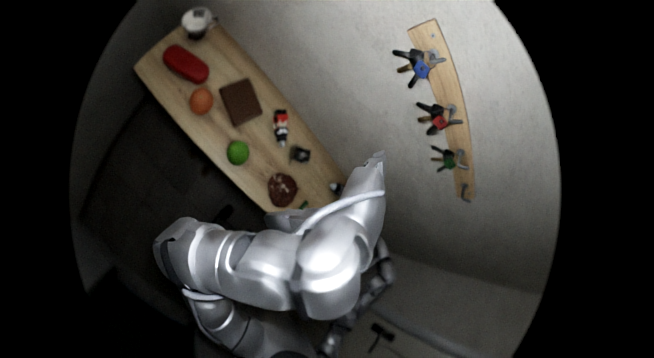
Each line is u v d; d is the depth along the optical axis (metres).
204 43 0.326
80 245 0.330
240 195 1.244
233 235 0.135
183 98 0.324
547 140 0.088
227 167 0.411
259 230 1.344
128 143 0.708
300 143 0.528
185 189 1.004
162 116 0.850
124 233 0.710
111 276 0.548
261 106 0.448
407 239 0.714
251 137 0.441
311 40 0.285
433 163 0.336
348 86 0.334
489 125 0.180
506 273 0.344
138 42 0.352
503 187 0.220
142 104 0.717
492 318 0.362
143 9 0.235
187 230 0.132
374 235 0.165
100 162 0.529
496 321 0.338
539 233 0.167
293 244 0.130
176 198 0.966
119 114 0.535
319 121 0.490
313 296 0.097
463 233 0.415
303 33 0.279
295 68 0.373
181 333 0.847
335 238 0.118
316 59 0.320
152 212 0.859
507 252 0.297
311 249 0.112
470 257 0.465
